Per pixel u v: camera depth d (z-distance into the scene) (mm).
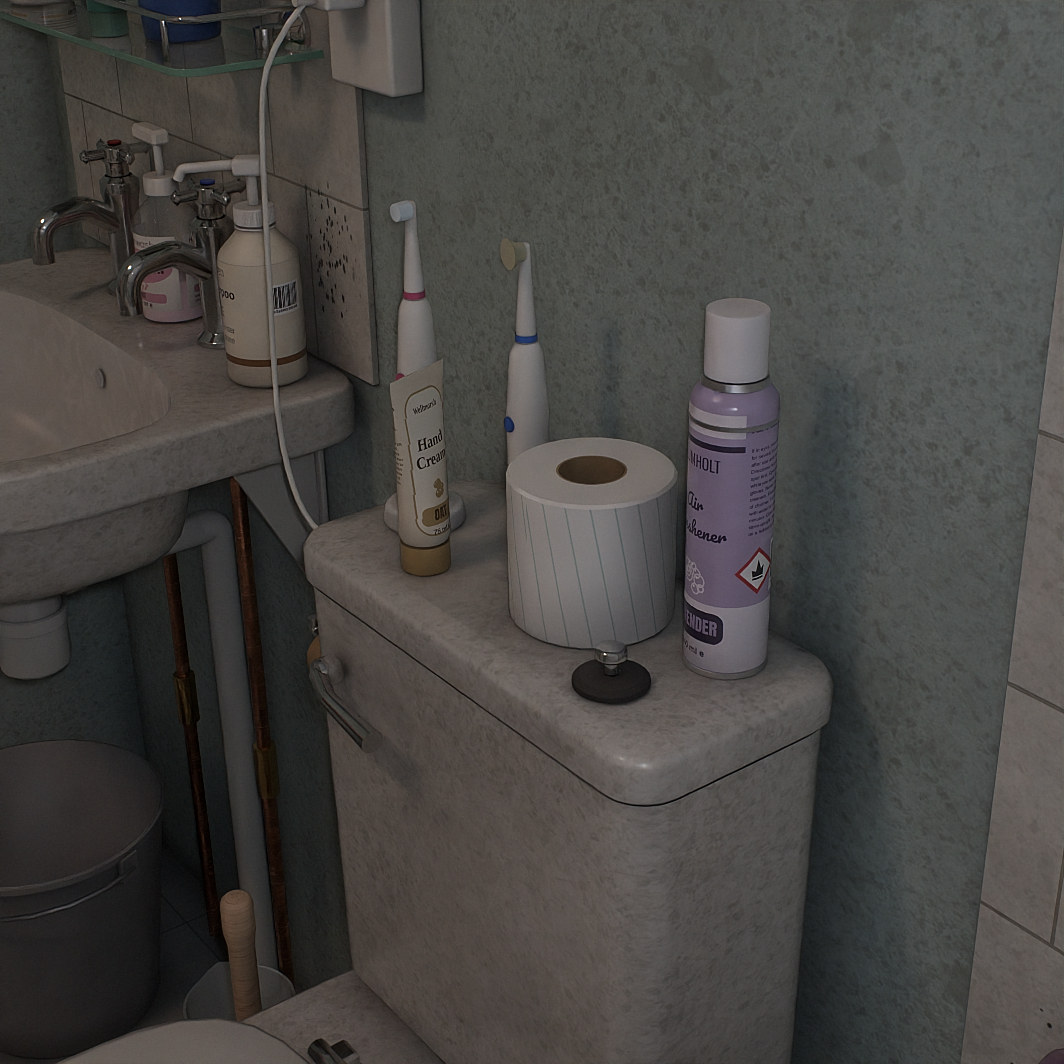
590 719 1003
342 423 1459
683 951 1049
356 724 1158
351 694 1235
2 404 1745
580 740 995
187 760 2093
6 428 1726
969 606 973
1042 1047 1015
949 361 934
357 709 1235
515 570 1083
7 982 1837
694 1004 1076
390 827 1248
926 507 978
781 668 1050
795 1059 1235
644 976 1043
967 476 947
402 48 1245
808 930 1180
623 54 1080
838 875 1136
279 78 1426
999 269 889
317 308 1485
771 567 1027
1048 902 978
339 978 1407
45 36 1816
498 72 1191
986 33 855
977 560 958
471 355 1320
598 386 1199
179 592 1841
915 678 1025
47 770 2017
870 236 955
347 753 1271
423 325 1169
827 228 980
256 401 1424
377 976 1349
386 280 1392
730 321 948
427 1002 1285
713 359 964
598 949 1054
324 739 1746
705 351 971
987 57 858
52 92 1841
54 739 2124
